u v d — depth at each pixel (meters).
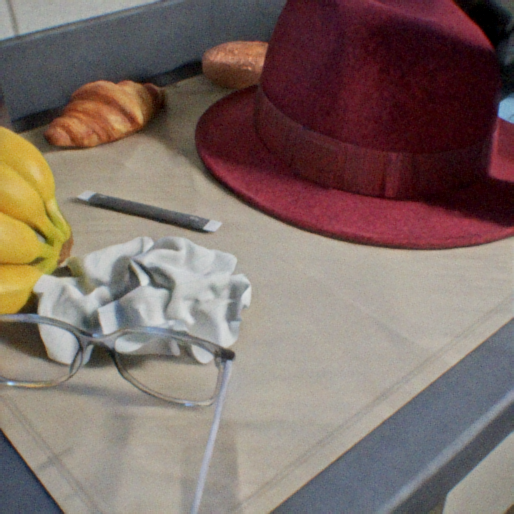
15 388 0.342
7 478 0.300
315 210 0.461
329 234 0.441
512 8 0.762
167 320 0.373
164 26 0.675
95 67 0.644
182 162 0.536
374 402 0.327
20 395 0.338
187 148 0.556
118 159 0.544
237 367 0.349
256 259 0.426
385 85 0.439
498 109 0.450
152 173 0.523
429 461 0.301
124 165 0.535
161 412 0.326
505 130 0.550
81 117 0.545
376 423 0.317
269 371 0.346
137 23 0.653
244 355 0.356
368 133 0.448
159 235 0.452
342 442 0.309
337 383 0.338
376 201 0.458
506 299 0.387
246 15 0.737
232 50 0.670
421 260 0.420
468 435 0.313
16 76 0.597
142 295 0.350
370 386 0.336
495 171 0.487
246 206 0.479
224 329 0.365
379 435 0.313
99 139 0.552
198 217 0.456
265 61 0.524
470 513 0.438
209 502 0.285
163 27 0.674
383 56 0.435
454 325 0.371
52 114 0.625
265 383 0.340
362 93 0.443
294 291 0.399
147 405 0.330
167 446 0.310
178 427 0.319
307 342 0.363
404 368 0.345
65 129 0.539
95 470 0.300
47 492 0.294
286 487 0.290
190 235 0.451
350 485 0.292
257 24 0.753
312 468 0.298
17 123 0.611
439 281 0.402
